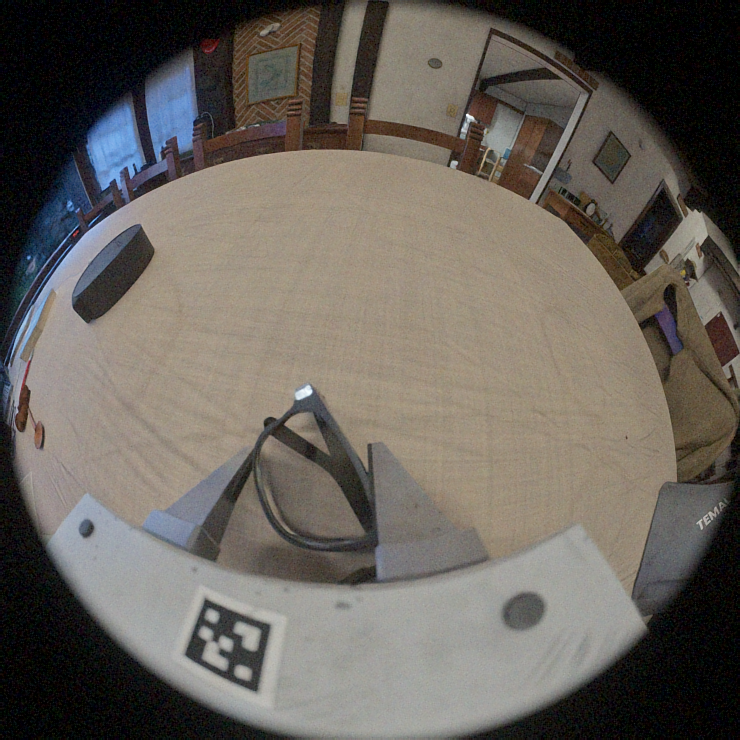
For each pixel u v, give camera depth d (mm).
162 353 110
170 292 133
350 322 138
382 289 155
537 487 105
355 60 429
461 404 124
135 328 113
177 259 152
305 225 186
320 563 78
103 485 57
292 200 214
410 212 224
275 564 74
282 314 135
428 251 187
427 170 367
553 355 155
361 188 249
